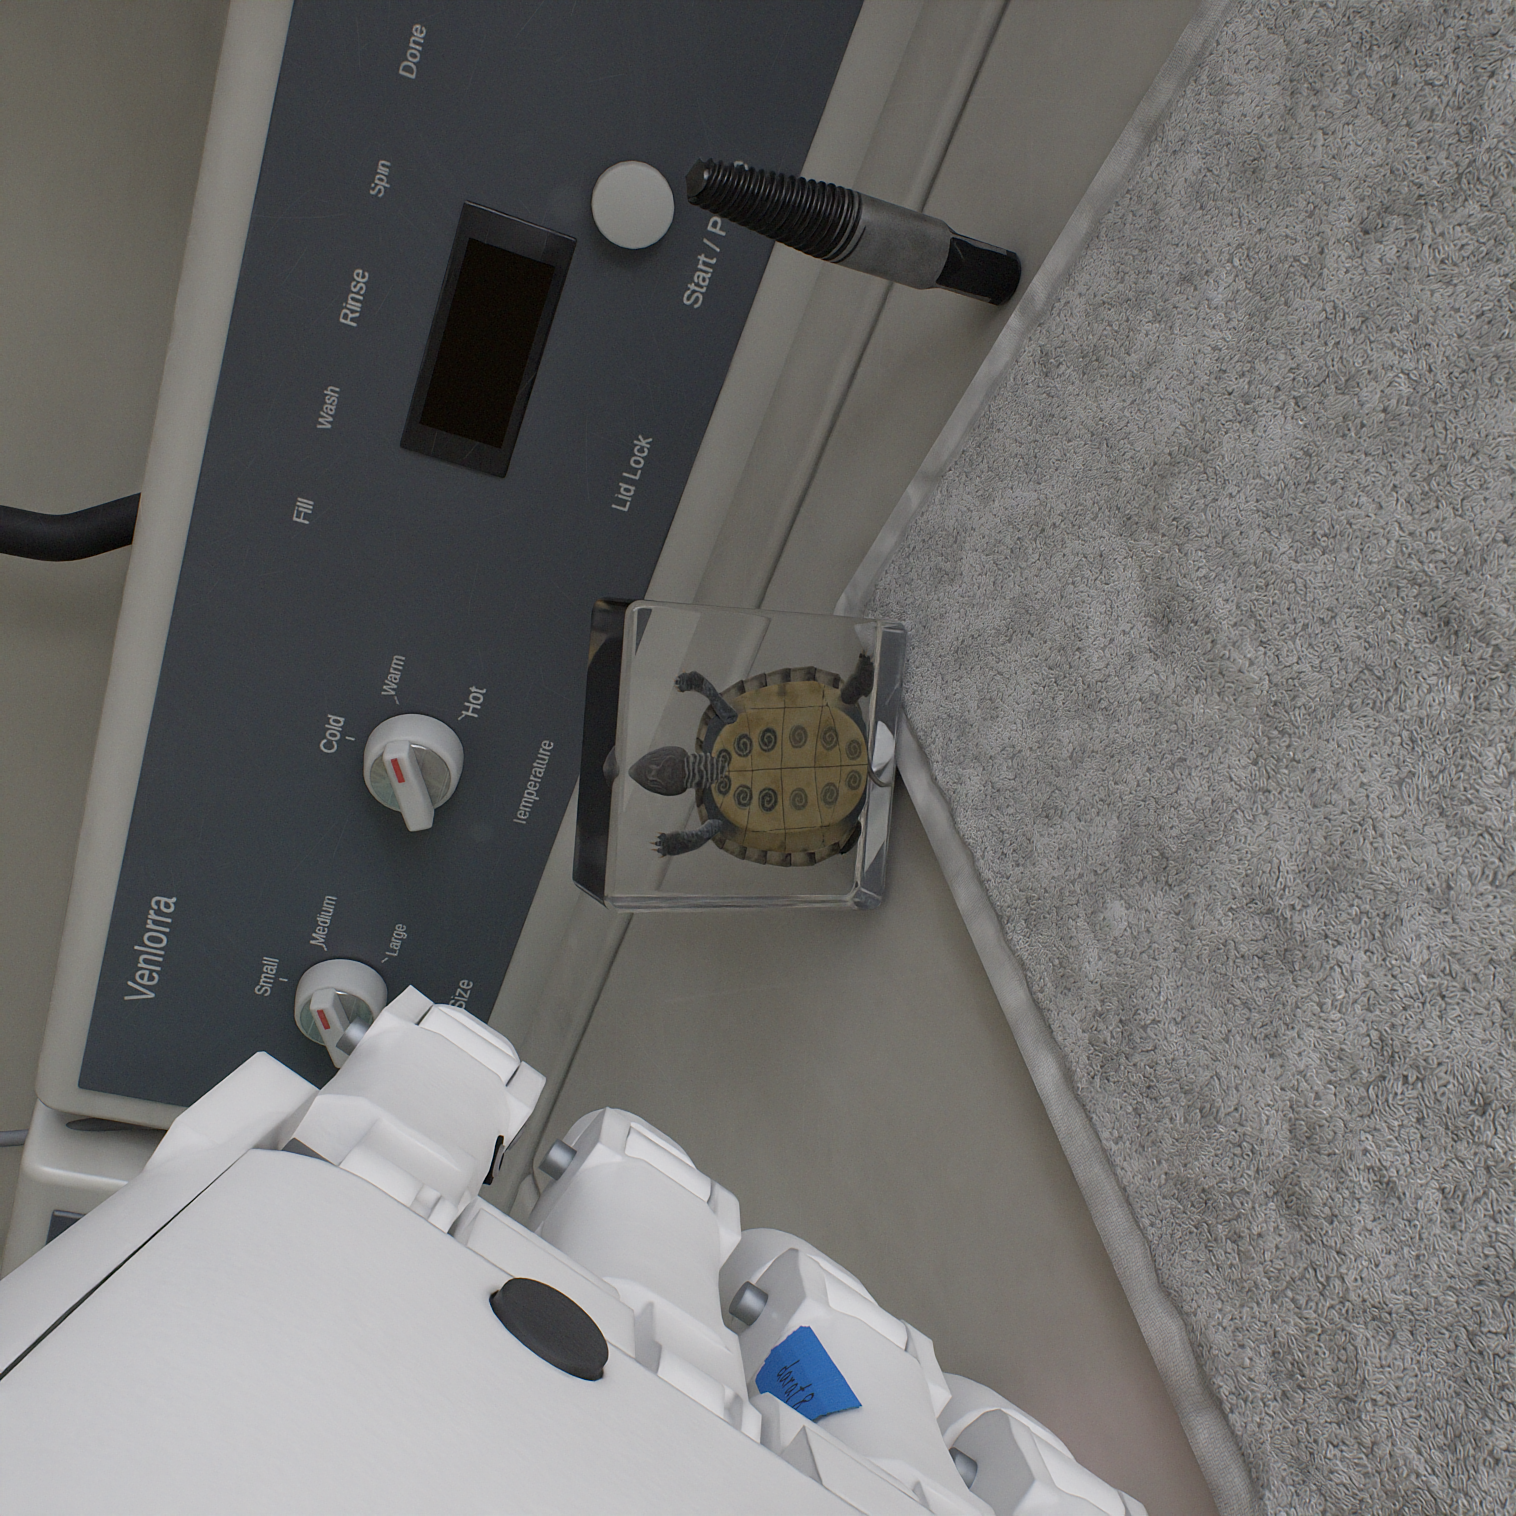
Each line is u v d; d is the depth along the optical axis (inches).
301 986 22.17
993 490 13.90
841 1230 15.05
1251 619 10.91
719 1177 17.41
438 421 18.16
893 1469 3.58
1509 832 8.92
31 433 23.68
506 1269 2.69
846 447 16.71
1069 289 13.23
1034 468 13.39
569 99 16.48
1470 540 9.38
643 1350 3.31
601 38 16.19
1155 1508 10.99
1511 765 8.96
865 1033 15.06
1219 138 11.77
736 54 16.41
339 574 19.14
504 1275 2.65
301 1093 3.09
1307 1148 9.95
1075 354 13.05
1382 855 9.69
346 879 21.64
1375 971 9.64
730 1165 17.21
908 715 14.72
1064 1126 12.07
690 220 17.29
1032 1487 4.32
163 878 21.31
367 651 19.76
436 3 15.85
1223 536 11.25
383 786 20.11
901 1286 14.05
